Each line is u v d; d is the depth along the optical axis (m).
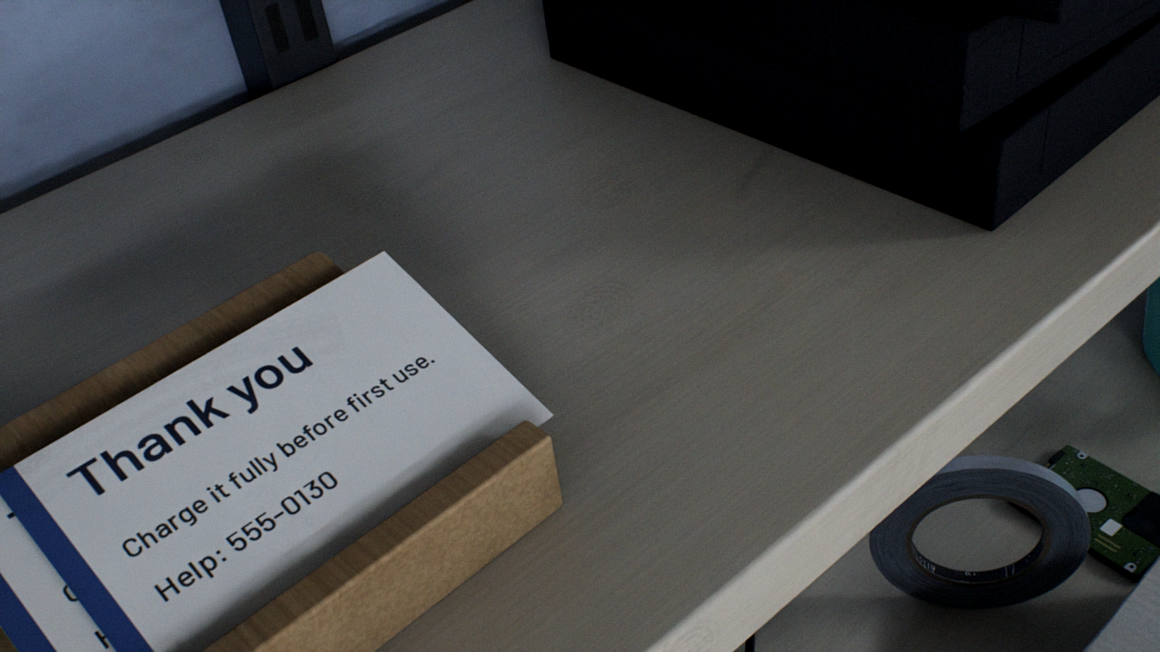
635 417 0.264
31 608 0.209
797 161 0.337
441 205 0.339
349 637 0.216
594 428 0.263
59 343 0.308
